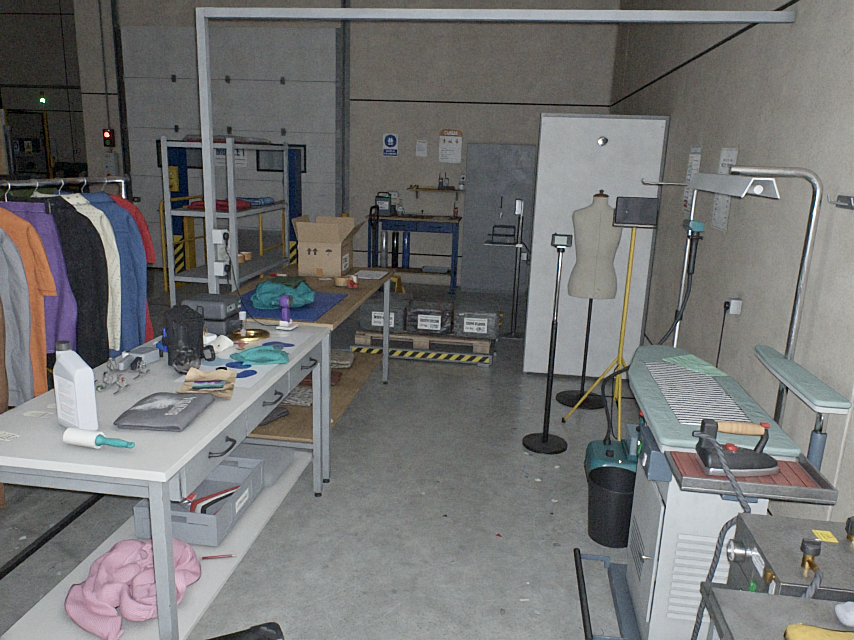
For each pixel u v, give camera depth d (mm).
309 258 4616
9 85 10587
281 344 2996
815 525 1705
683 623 2285
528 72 8459
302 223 4505
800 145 2593
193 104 9056
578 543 3147
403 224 8595
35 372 2463
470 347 6142
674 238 4551
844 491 2087
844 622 1275
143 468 1808
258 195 9232
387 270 4984
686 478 1833
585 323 5384
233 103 8977
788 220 2659
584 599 2519
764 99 3017
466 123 8713
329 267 4617
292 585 2773
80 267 2654
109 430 2040
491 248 8617
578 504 3503
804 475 1919
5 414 2132
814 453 2086
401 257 9260
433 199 9008
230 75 8893
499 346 6371
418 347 5914
